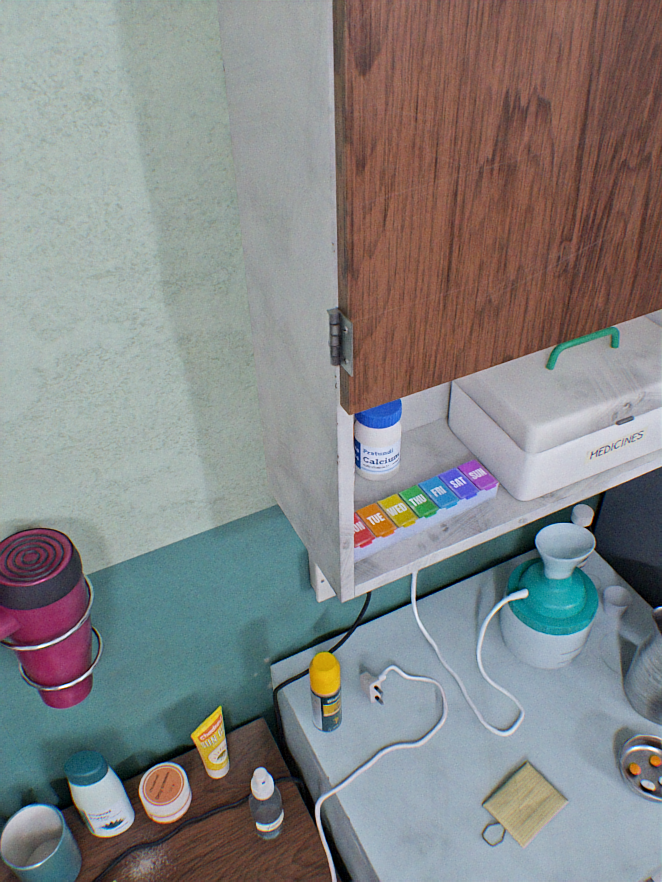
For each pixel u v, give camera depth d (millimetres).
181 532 883
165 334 721
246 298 738
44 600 697
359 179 482
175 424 788
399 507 815
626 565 1237
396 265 535
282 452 798
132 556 870
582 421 803
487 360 637
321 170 502
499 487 870
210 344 750
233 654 1067
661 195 616
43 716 961
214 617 1000
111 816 1007
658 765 970
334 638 1127
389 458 858
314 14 445
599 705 1039
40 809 983
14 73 543
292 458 772
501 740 1005
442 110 480
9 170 578
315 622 1112
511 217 557
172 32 573
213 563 938
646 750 989
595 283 642
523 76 492
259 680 1134
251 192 635
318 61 458
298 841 1032
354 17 422
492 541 1203
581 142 546
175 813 1042
